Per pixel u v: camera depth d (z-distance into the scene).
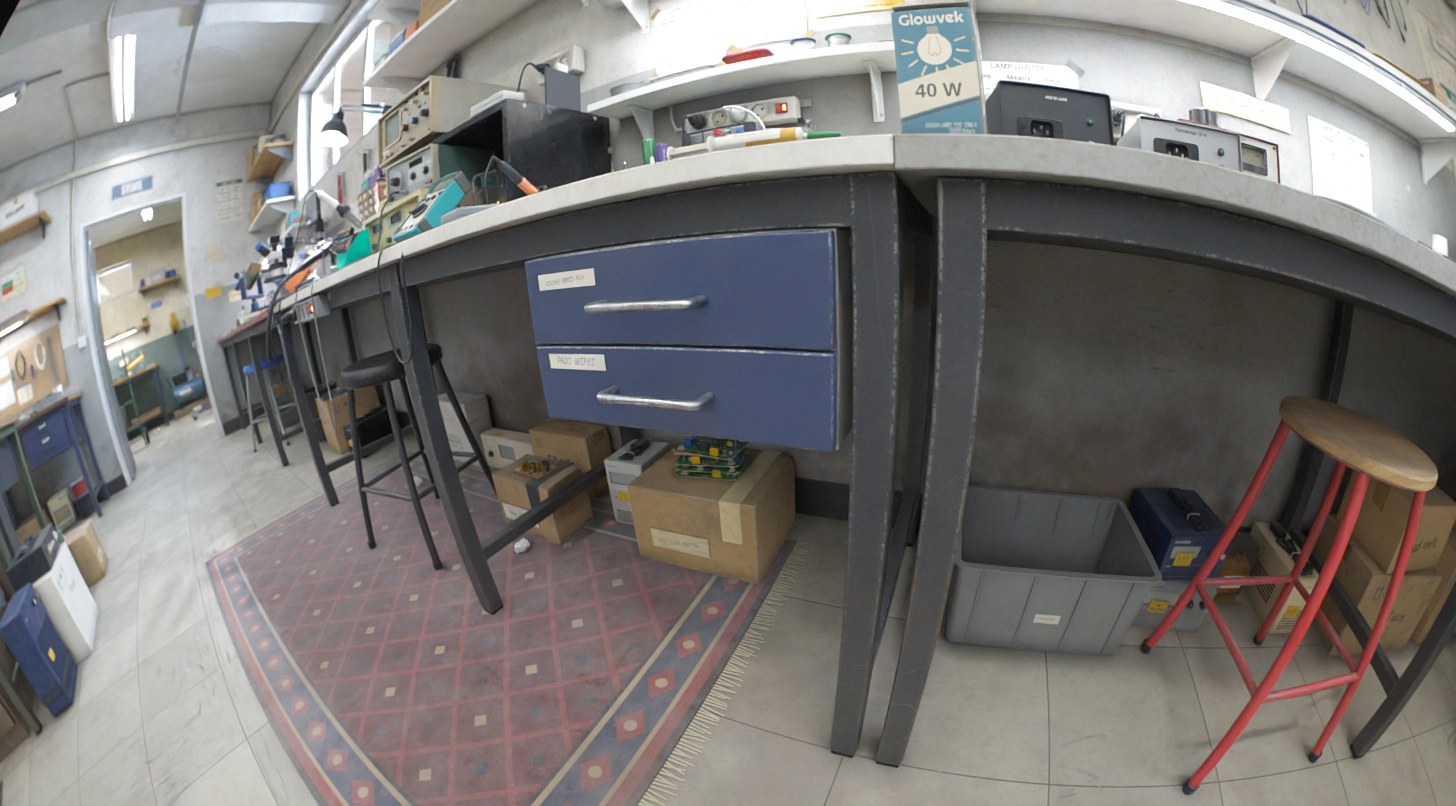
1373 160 0.299
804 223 0.389
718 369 0.458
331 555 1.091
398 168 0.945
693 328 0.453
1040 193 0.300
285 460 1.766
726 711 0.717
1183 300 0.720
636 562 1.119
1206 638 0.635
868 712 0.691
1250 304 0.637
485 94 1.016
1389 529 0.336
